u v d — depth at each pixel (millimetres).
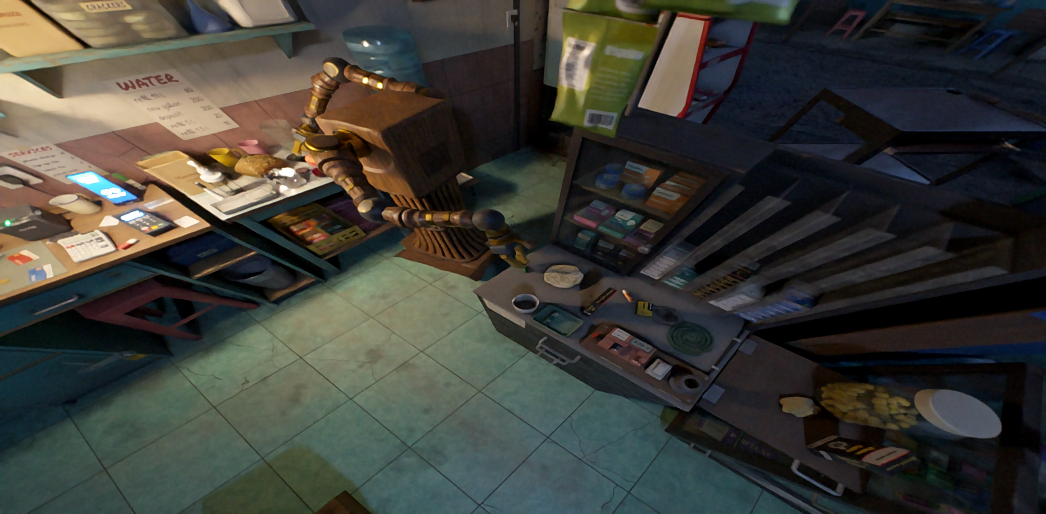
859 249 501
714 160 421
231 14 962
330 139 792
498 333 1586
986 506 798
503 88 2063
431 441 1265
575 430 1309
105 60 940
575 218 748
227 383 1386
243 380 1396
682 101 1296
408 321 1613
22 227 963
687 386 627
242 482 1159
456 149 1084
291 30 1031
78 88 948
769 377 671
